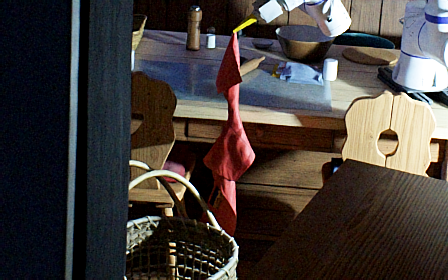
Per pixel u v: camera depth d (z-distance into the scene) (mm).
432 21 3088
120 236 805
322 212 1933
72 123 577
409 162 3072
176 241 3034
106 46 686
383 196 2026
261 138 3215
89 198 660
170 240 3037
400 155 3064
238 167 2949
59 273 593
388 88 3411
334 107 3179
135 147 3107
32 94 565
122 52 752
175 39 3816
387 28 4428
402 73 3304
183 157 3390
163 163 3128
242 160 2942
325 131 3198
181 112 3106
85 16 621
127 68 783
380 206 1979
